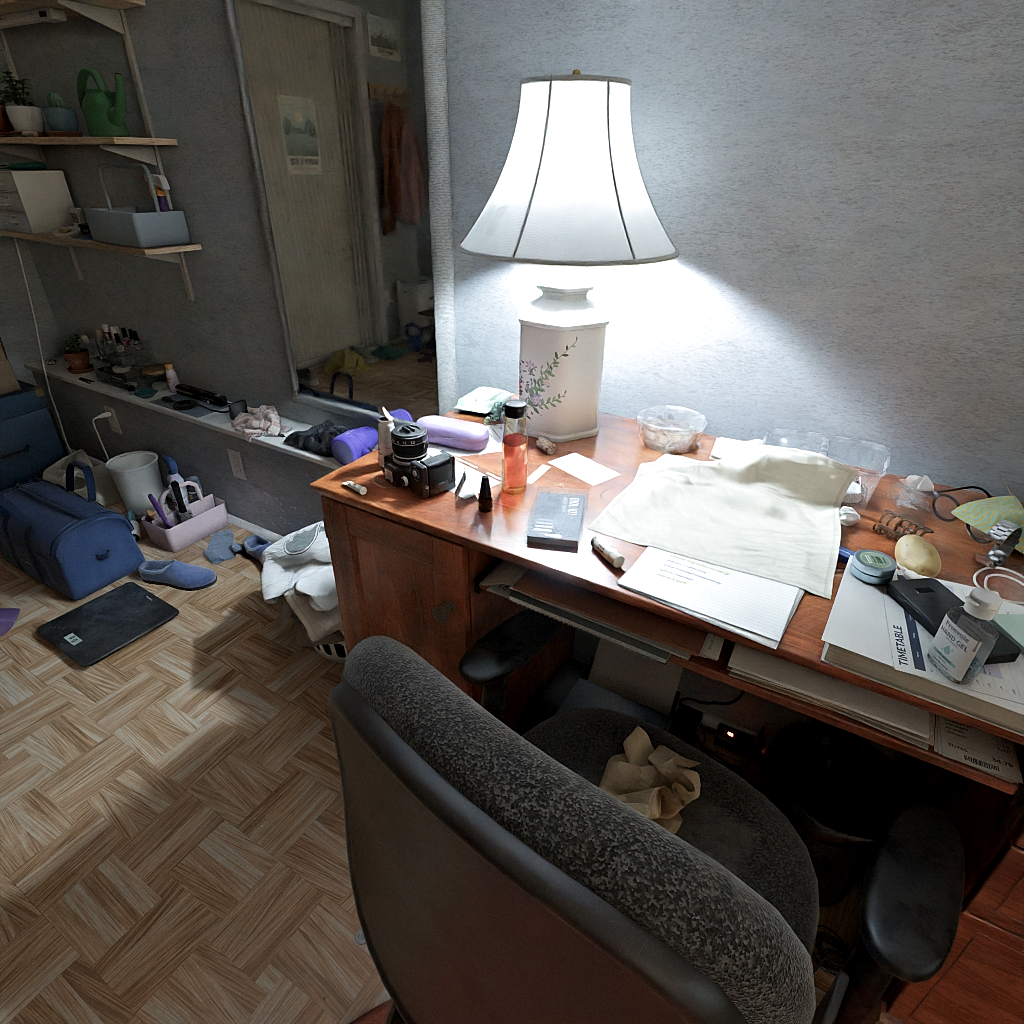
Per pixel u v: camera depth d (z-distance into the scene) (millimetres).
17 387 2437
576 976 395
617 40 1168
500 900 413
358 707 502
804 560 891
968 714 654
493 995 474
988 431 1134
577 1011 413
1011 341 1060
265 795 1371
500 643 995
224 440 2184
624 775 885
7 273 2588
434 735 452
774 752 1163
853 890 1210
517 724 1436
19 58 2108
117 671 1692
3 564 2122
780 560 890
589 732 1013
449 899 466
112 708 1579
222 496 2365
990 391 1107
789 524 993
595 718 1041
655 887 364
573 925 363
